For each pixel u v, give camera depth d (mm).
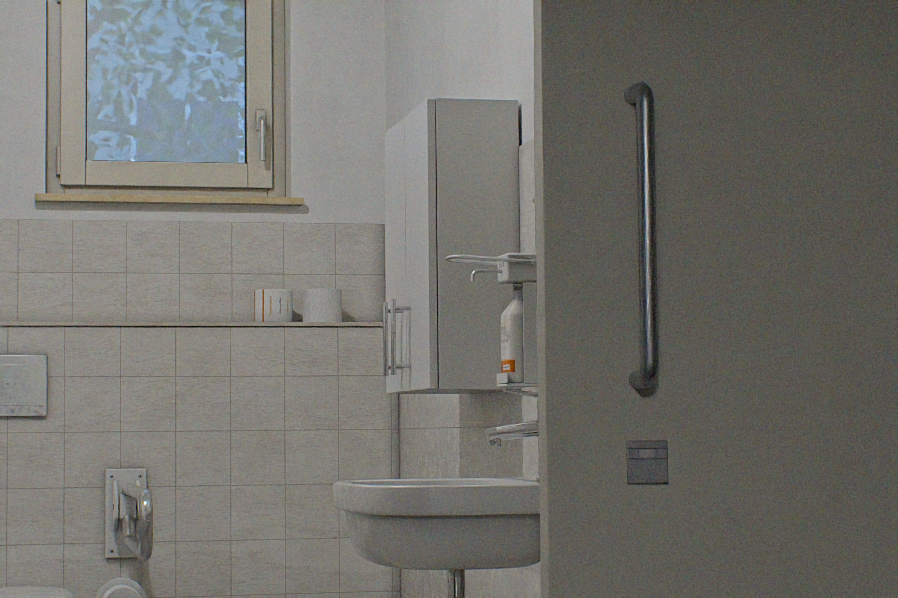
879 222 2498
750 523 2433
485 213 4220
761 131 2472
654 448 2408
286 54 5865
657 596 2401
